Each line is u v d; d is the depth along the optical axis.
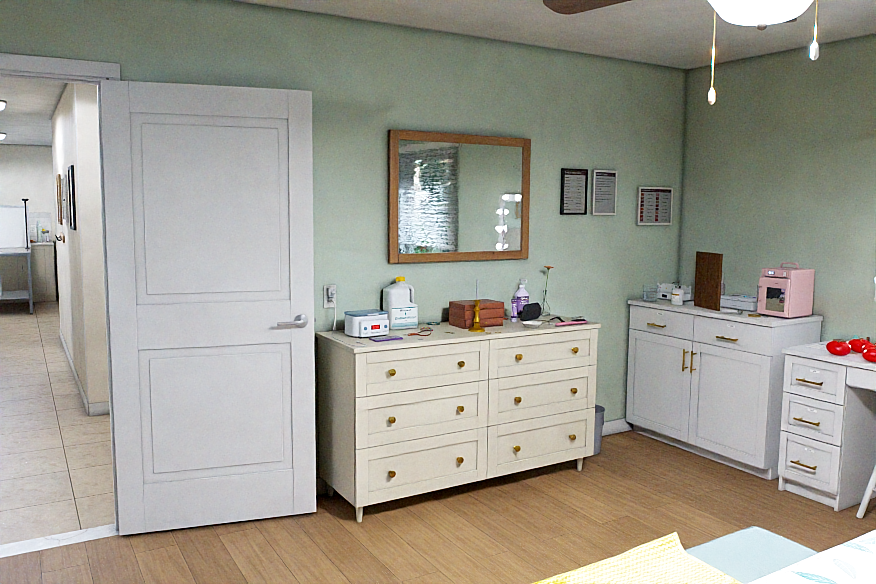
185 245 3.188
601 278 4.622
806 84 4.110
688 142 4.855
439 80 3.883
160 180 3.127
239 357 3.313
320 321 3.667
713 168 4.692
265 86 3.409
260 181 3.262
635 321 4.716
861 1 3.185
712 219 4.718
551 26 3.724
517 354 3.734
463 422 3.605
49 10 2.925
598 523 3.426
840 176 3.966
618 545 3.201
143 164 3.098
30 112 7.290
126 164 3.074
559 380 3.902
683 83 4.835
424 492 3.527
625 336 4.782
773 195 4.328
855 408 3.551
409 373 3.428
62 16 2.951
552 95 4.281
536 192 4.289
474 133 4.028
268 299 3.334
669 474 4.066
